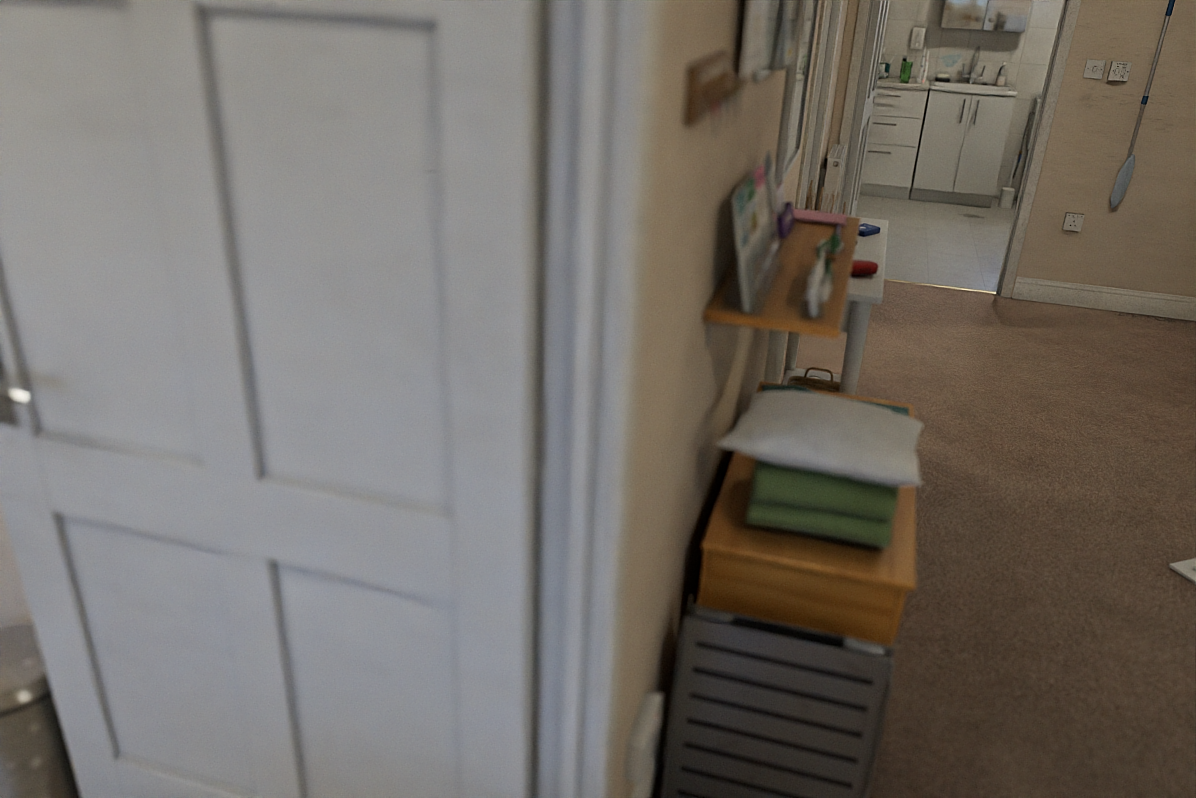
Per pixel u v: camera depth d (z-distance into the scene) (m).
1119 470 3.426
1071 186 4.879
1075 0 4.533
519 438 1.196
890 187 7.243
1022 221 5.001
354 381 1.251
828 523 1.898
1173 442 3.650
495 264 1.106
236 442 1.337
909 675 2.393
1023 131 7.166
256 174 1.165
